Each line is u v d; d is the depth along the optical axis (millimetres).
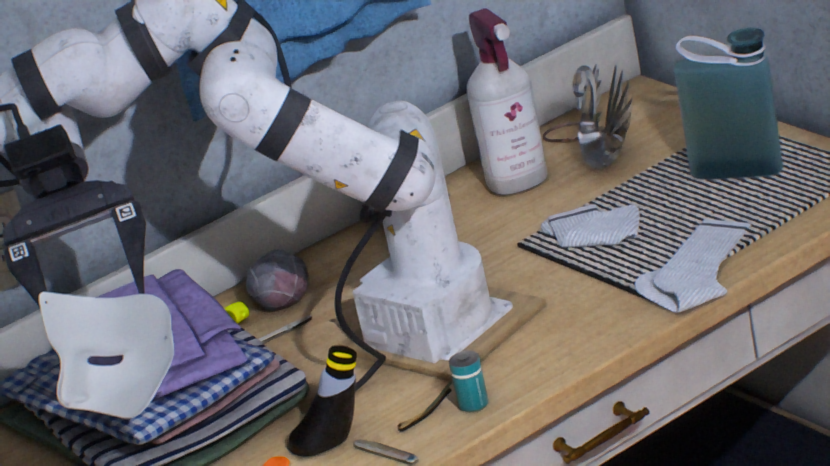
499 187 3059
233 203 3001
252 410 2638
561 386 2636
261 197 2992
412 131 2608
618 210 2928
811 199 2888
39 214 2601
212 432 2623
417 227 2690
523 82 3007
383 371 2739
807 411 3294
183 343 2659
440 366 2705
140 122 2886
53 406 2660
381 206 2574
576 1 3247
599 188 3031
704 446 3464
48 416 2716
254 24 2615
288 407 2684
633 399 2744
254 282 2893
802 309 2879
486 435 2582
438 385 2688
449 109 3118
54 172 2586
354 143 2538
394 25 3074
